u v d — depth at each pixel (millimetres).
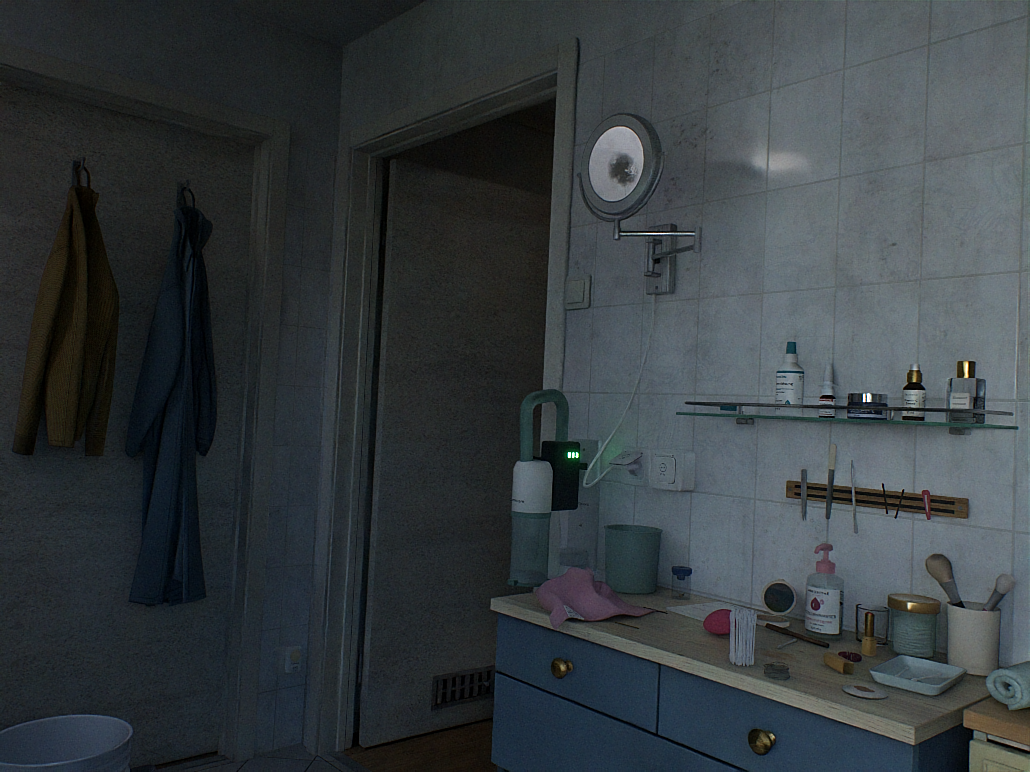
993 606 1295
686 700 1319
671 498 1846
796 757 1179
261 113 2856
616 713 1420
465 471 3191
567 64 2150
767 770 1211
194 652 2802
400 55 2766
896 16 1542
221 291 2854
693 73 1872
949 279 1445
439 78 2596
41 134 2509
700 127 1848
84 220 2507
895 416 1498
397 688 3009
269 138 2870
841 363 1577
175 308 2619
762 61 1743
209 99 2743
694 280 1835
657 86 1946
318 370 2987
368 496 3119
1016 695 1058
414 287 3050
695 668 1294
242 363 2896
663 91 1931
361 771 2754
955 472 1419
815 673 1257
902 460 1484
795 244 1662
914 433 1472
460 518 3177
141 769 2604
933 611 1360
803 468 1621
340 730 2906
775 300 1687
